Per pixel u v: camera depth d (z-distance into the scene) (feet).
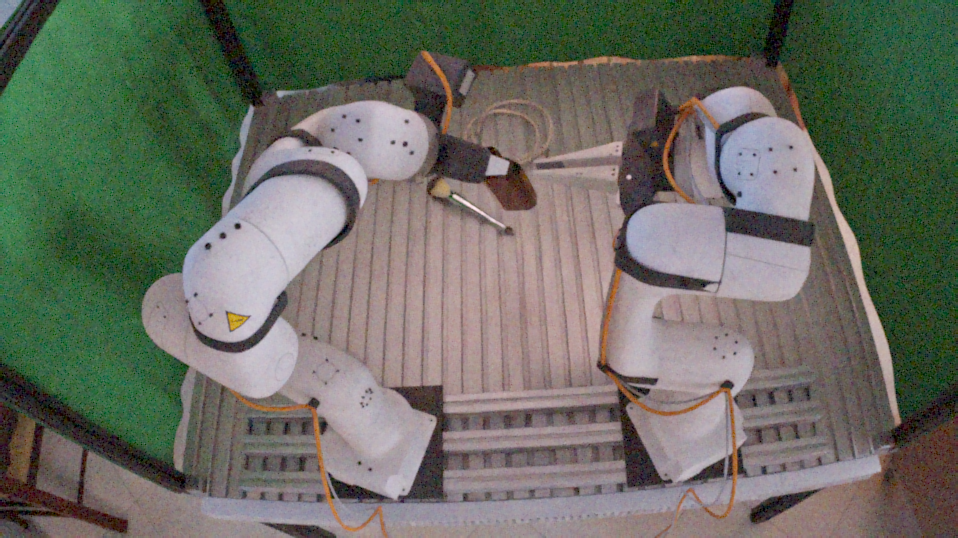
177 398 3.440
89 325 2.688
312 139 2.058
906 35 2.566
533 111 4.323
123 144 3.016
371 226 3.971
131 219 3.072
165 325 1.798
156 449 3.143
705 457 2.676
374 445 2.768
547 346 3.470
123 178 3.021
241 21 4.145
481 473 3.026
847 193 3.518
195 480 3.142
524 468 3.016
